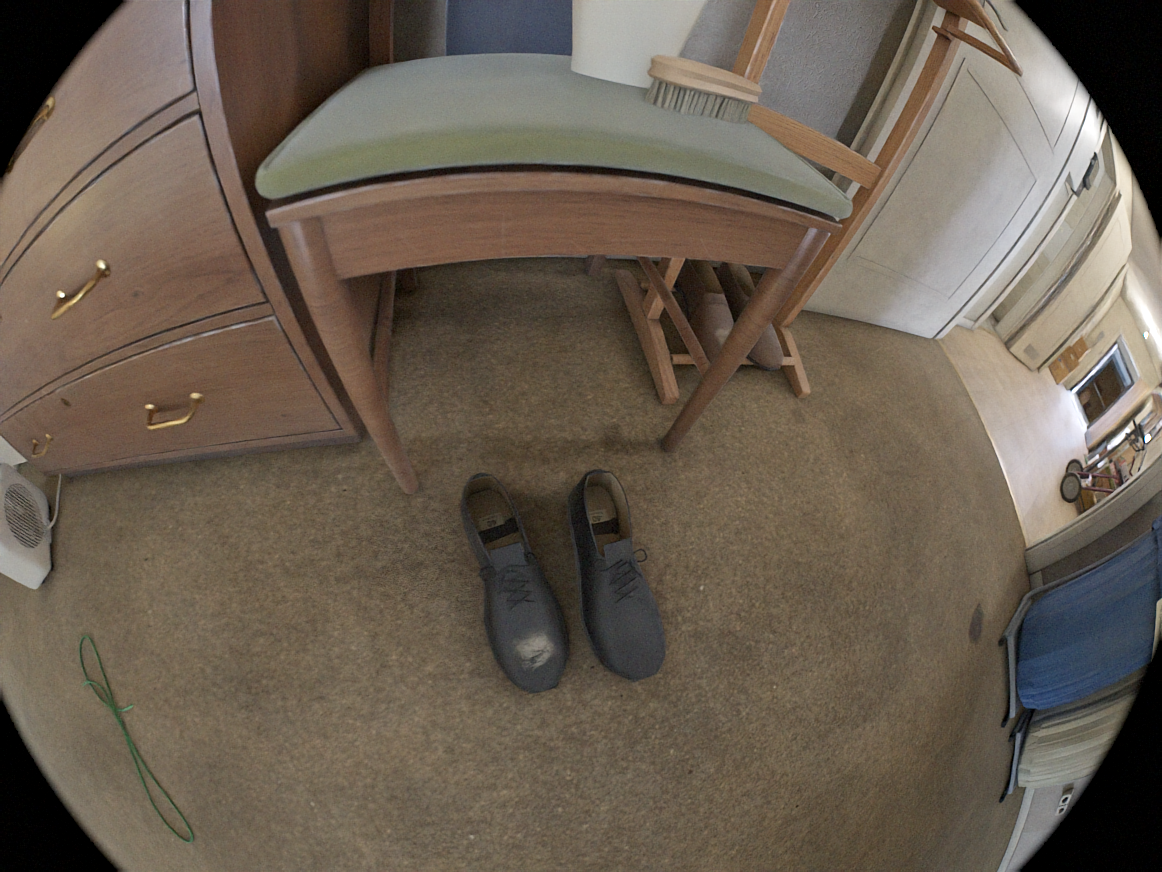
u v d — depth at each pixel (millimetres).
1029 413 1190
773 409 697
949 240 619
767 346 663
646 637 430
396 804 306
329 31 188
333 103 182
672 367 657
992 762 294
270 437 424
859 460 678
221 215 170
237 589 394
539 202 205
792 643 483
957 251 649
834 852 276
